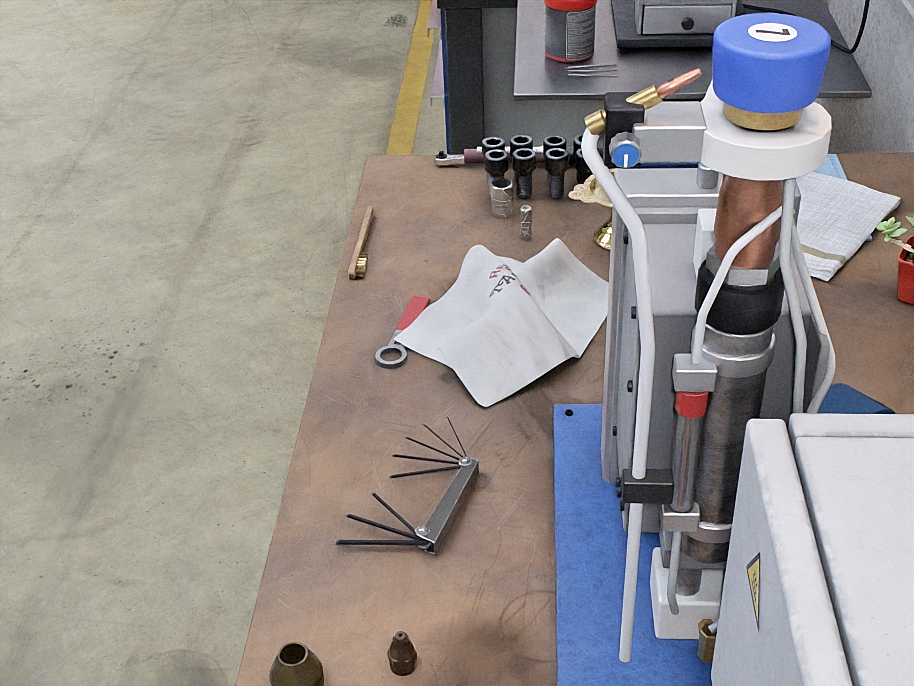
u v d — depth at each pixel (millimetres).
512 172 1575
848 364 1218
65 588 2210
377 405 1191
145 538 2307
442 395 1201
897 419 661
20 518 2364
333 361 1253
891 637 539
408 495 1085
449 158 1585
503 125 2482
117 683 2031
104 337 2856
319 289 2992
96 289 3027
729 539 777
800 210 1454
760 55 577
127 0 4712
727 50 587
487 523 1053
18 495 2418
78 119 3843
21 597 2196
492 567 1011
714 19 1729
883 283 1335
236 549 2275
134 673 2047
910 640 538
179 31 4427
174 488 2419
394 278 1378
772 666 593
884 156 1575
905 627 544
